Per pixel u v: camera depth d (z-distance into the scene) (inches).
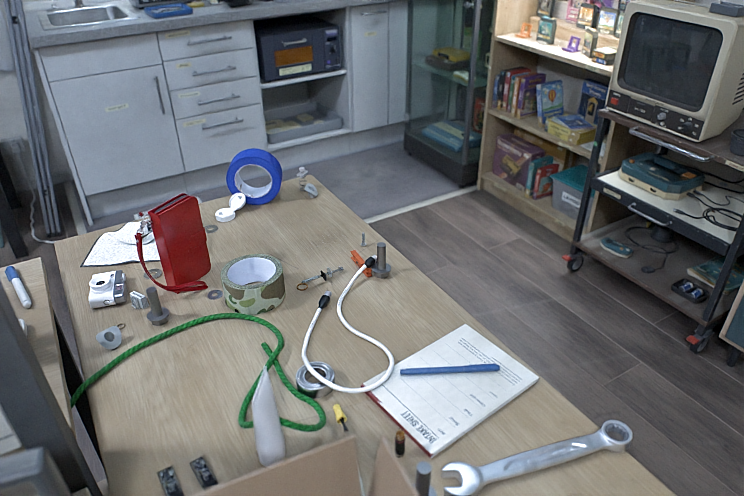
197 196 112.20
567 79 100.00
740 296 66.78
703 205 73.37
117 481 26.91
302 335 35.45
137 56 93.67
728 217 70.77
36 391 23.04
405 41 118.98
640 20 67.57
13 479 17.63
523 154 102.06
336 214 47.94
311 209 48.68
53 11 99.19
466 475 26.43
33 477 17.85
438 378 31.96
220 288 39.53
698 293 73.79
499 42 97.83
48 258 94.46
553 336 77.59
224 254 43.06
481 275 89.47
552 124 92.51
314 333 35.60
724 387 69.47
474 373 32.24
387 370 32.17
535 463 27.09
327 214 47.95
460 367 32.17
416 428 29.05
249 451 28.33
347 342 34.89
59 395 29.38
